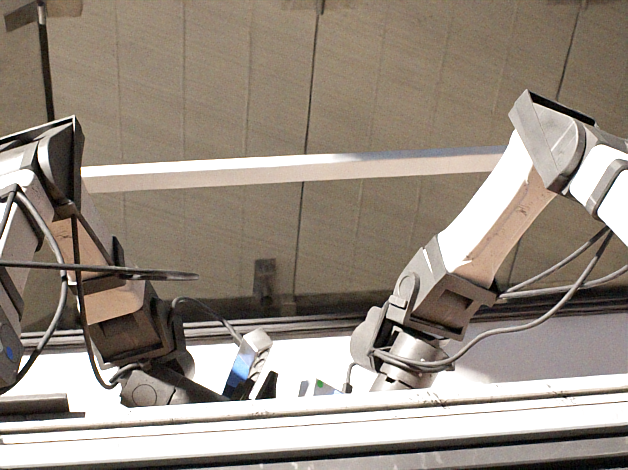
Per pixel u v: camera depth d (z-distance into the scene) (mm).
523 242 3699
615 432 1051
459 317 1615
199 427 1044
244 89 3186
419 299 1592
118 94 3156
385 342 1654
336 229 3584
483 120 3338
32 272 3521
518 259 3751
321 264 3684
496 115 3330
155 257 3596
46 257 3515
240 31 3054
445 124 3336
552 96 3300
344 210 3532
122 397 1595
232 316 3821
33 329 3677
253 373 1668
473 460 1033
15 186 1327
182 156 3327
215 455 1018
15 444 1017
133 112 3205
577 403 1067
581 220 3654
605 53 3210
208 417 1050
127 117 3214
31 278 3534
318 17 3050
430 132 3350
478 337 1539
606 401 1069
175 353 1612
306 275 3712
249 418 1056
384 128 3326
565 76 3254
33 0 2920
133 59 3084
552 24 3127
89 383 2191
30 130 1487
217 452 1018
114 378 1602
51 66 3074
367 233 3608
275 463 1026
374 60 3158
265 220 3531
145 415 1048
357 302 3818
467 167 2030
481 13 3083
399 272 3742
